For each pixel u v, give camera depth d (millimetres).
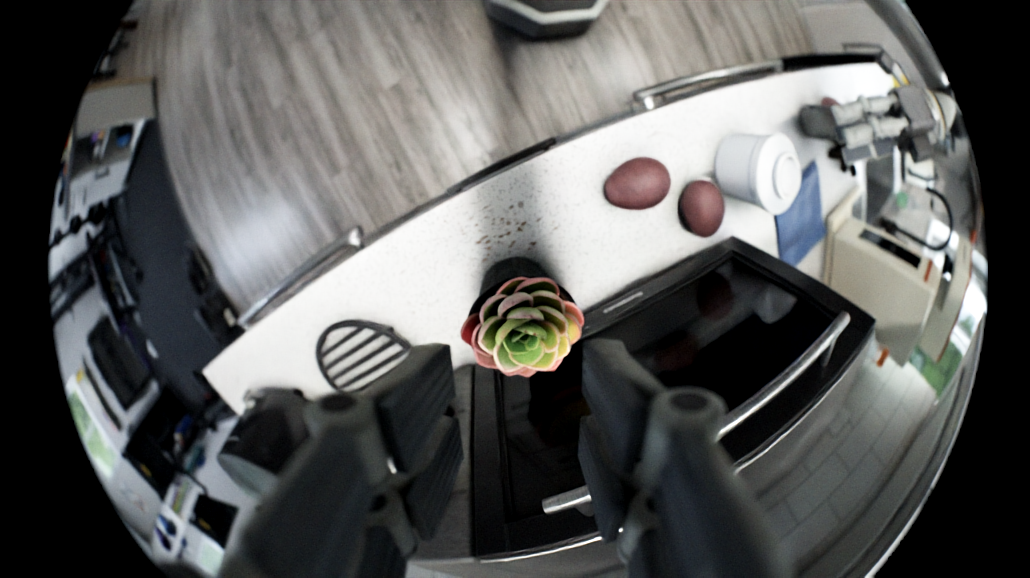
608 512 54
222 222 1052
